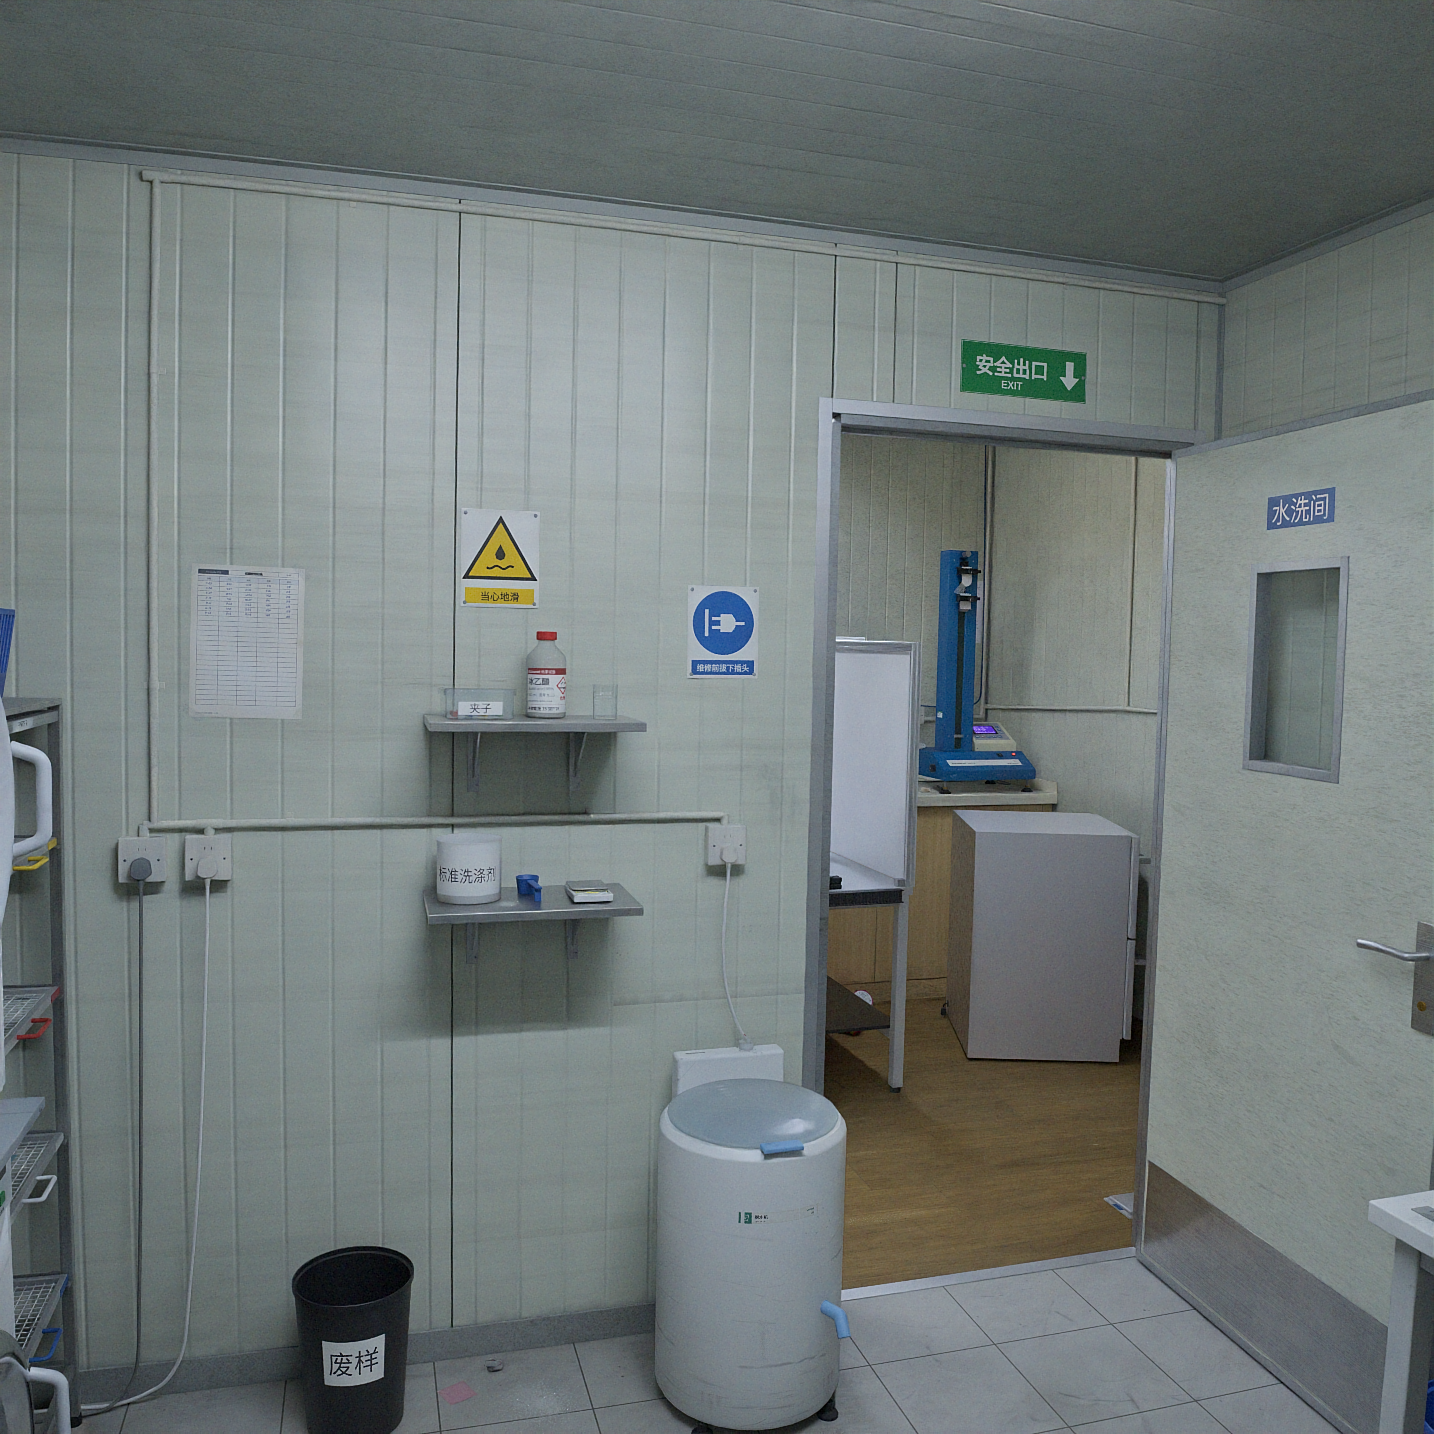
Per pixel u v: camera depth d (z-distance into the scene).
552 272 2.459
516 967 2.524
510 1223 2.553
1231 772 2.673
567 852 2.541
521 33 1.785
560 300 2.468
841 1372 2.513
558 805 2.529
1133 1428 2.332
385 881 2.439
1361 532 2.299
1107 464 5.020
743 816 2.645
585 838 2.549
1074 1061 4.481
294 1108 2.414
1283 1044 2.498
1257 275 2.788
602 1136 2.598
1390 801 2.226
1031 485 5.603
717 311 2.561
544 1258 2.578
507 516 2.462
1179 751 2.858
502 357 2.442
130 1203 2.336
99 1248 2.324
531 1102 2.550
